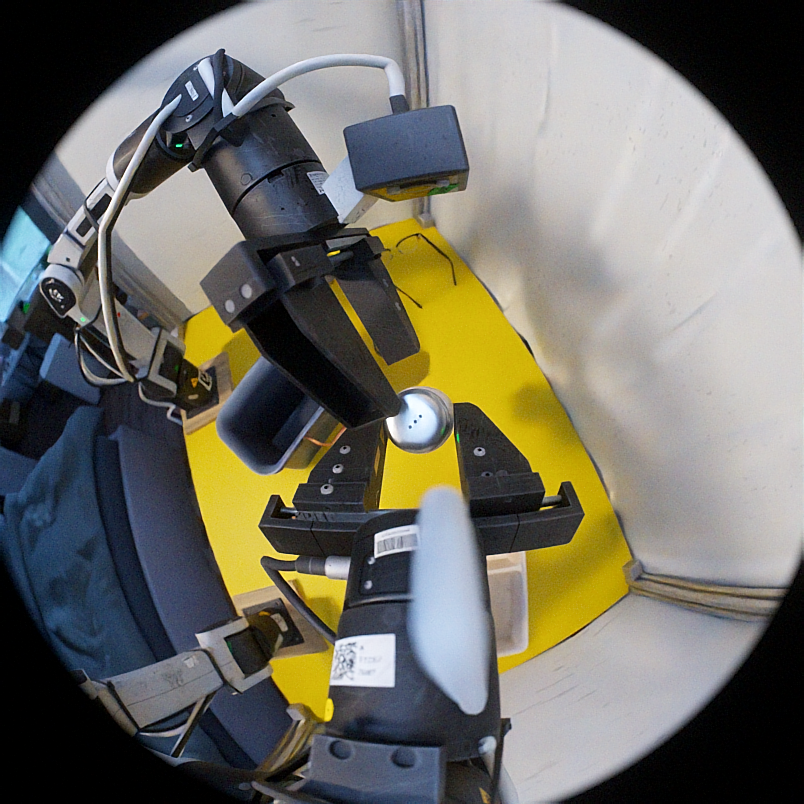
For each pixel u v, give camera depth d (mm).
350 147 92
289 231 120
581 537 422
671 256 181
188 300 581
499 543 124
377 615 78
